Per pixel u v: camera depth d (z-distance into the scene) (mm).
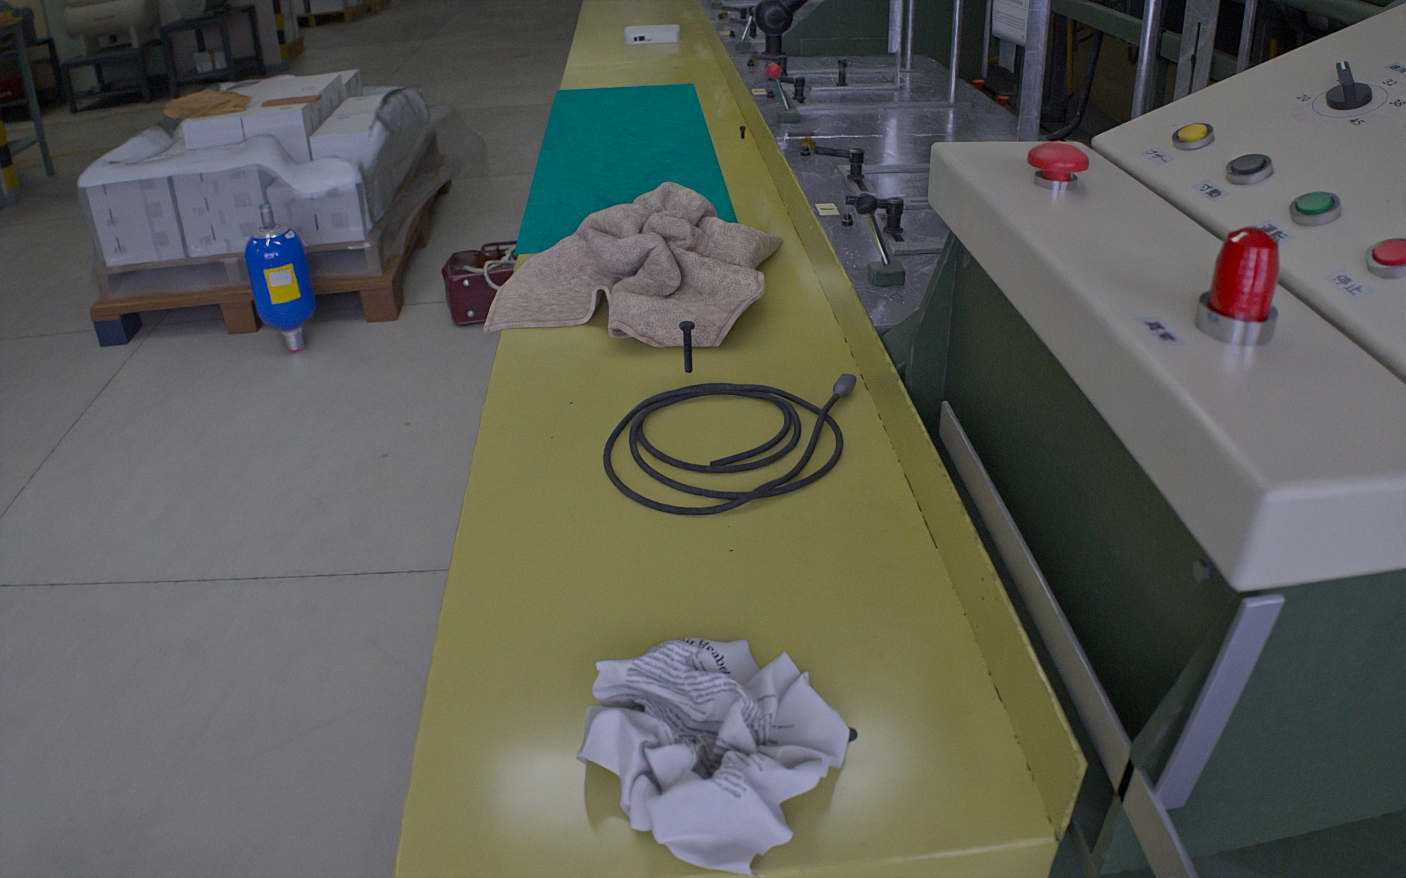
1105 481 523
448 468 2250
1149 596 477
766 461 811
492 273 2820
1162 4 1325
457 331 2865
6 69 6394
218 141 2853
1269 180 583
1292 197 558
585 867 495
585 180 1477
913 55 1998
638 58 2311
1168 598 457
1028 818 513
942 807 522
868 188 1212
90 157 4978
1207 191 604
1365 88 603
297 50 7246
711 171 1499
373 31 8035
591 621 659
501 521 756
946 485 686
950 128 1486
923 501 749
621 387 931
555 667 622
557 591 685
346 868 1346
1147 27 939
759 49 2060
